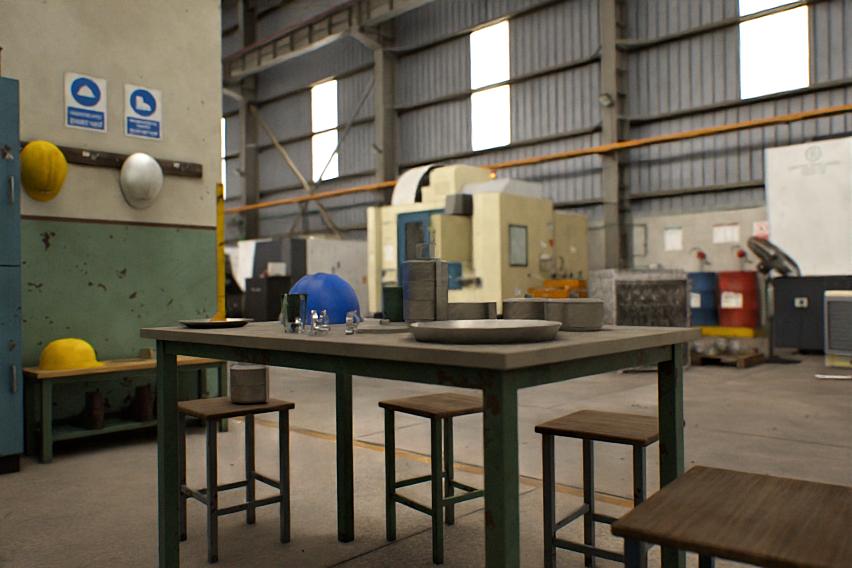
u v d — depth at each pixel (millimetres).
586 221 12105
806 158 7651
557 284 9490
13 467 3175
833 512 1069
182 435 2271
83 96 3794
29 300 3590
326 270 13258
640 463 1666
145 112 4043
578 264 11893
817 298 7673
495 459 1049
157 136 4093
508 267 10456
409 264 1850
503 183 10824
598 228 13034
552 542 1814
